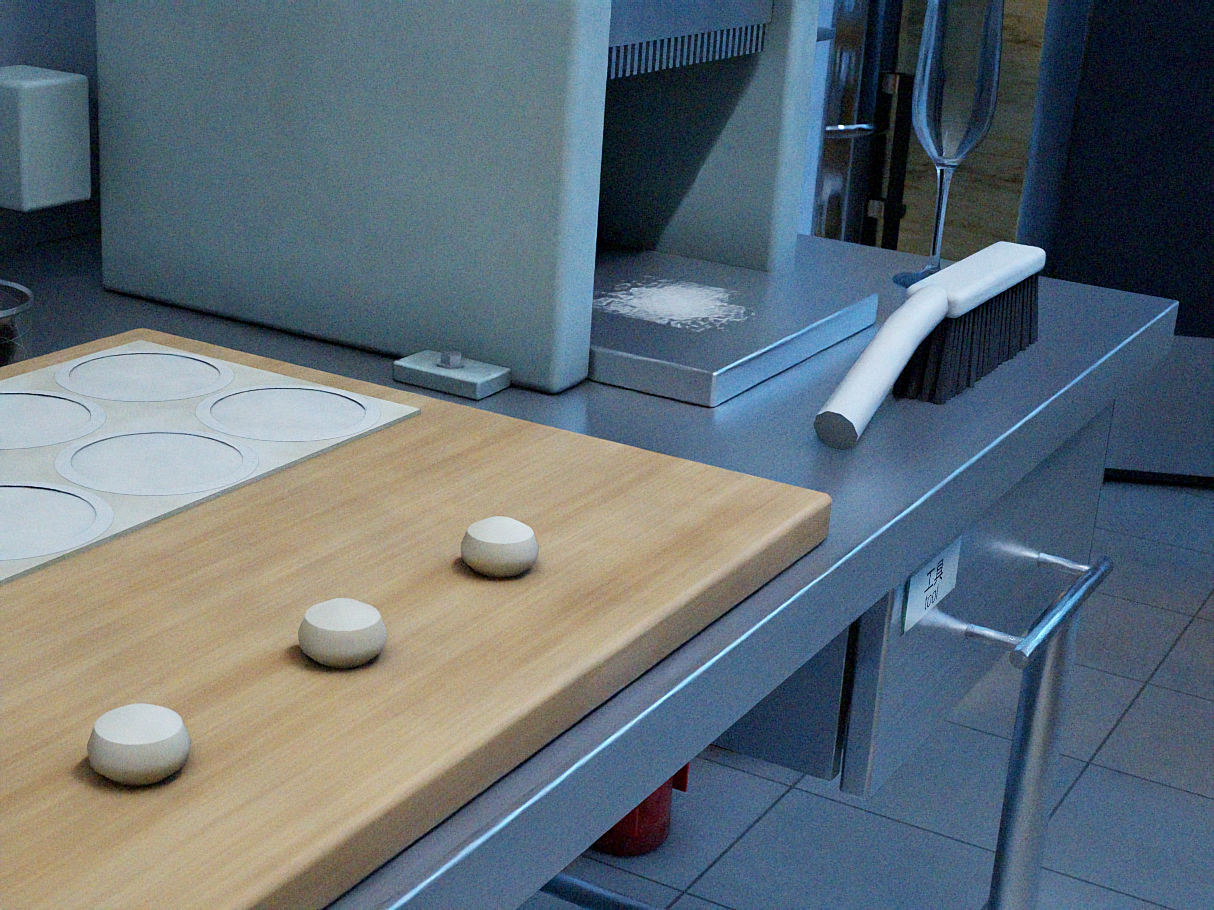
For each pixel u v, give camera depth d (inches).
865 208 127.15
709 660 29.85
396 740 24.71
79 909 20.60
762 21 49.19
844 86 122.70
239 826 22.44
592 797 26.96
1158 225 136.05
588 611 29.02
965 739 101.05
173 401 37.12
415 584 29.58
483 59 41.03
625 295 47.99
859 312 49.06
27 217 52.27
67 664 26.19
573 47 39.92
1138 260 136.98
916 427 42.01
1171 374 139.43
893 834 91.11
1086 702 106.29
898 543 36.82
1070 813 94.16
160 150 46.30
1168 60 132.30
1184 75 132.54
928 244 141.92
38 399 36.75
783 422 41.74
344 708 25.47
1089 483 51.48
